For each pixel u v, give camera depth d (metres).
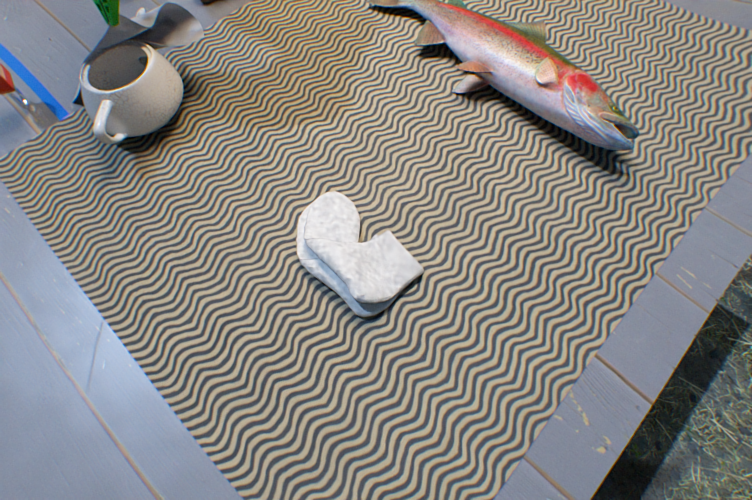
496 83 0.585
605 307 0.483
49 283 0.497
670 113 0.602
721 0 0.696
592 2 0.702
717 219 0.531
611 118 0.516
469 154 0.571
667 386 1.289
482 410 0.438
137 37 0.582
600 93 0.530
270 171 0.560
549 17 0.685
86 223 0.529
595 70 0.636
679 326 0.474
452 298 0.488
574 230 0.523
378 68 0.635
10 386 0.448
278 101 0.609
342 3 0.695
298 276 0.499
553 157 0.568
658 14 0.689
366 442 0.426
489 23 0.598
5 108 0.609
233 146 0.576
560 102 0.536
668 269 0.503
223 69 0.635
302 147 0.576
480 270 0.502
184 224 0.528
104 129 0.502
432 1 0.653
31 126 0.595
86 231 0.524
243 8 0.692
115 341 0.469
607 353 0.462
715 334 1.355
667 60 0.646
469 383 0.449
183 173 0.559
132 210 0.536
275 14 0.685
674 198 0.543
